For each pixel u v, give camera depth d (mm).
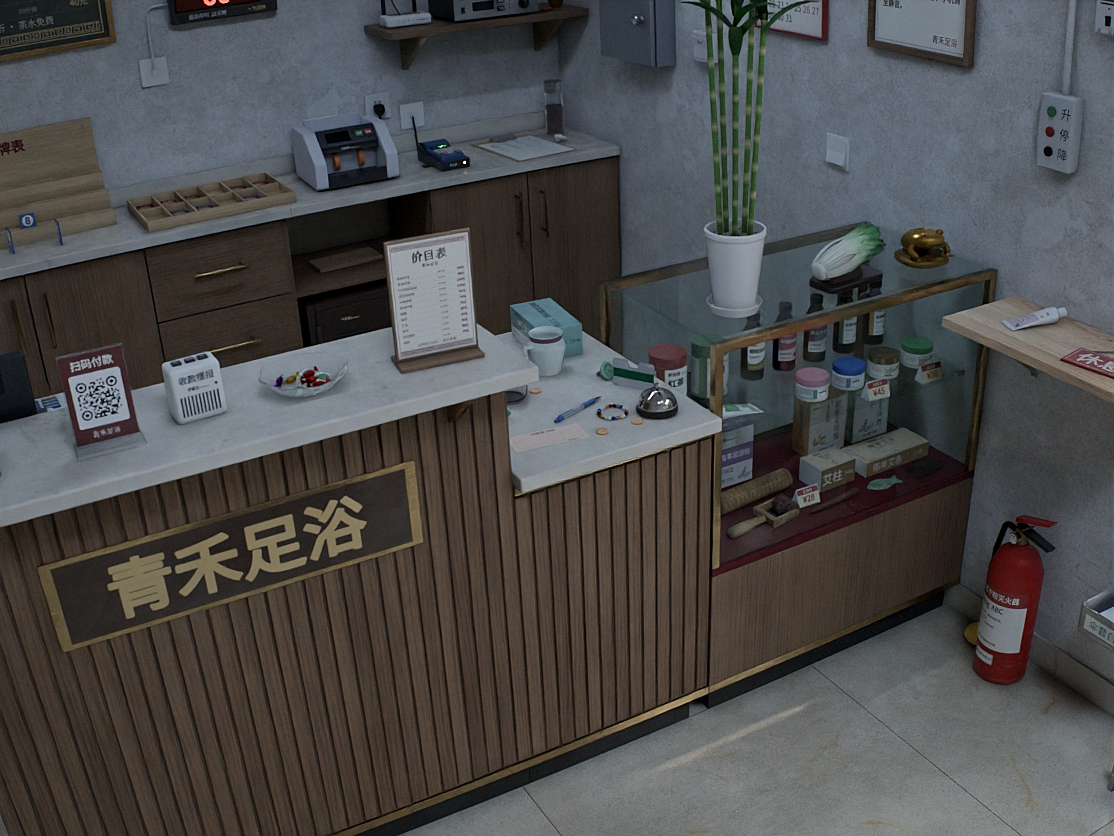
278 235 3606
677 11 3560
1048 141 2437
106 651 1983
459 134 4186
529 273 4080
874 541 2844
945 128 2738
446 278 2063
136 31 3550
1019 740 2646
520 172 3899
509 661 2431
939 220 2837
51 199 3513
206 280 3549
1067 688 2794
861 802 2515
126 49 3556
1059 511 2717
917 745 2662
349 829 2389
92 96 3559
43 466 1823
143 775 2108
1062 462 2674
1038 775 2539
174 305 3529
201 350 3622
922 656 2950
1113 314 2442
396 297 2041
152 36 3579
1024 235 2610
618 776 2638
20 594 1871
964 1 2564
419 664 2317
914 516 2884
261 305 3663
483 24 3824
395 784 2403
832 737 2708
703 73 3530
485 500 2247
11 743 1962
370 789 2376
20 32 3375
